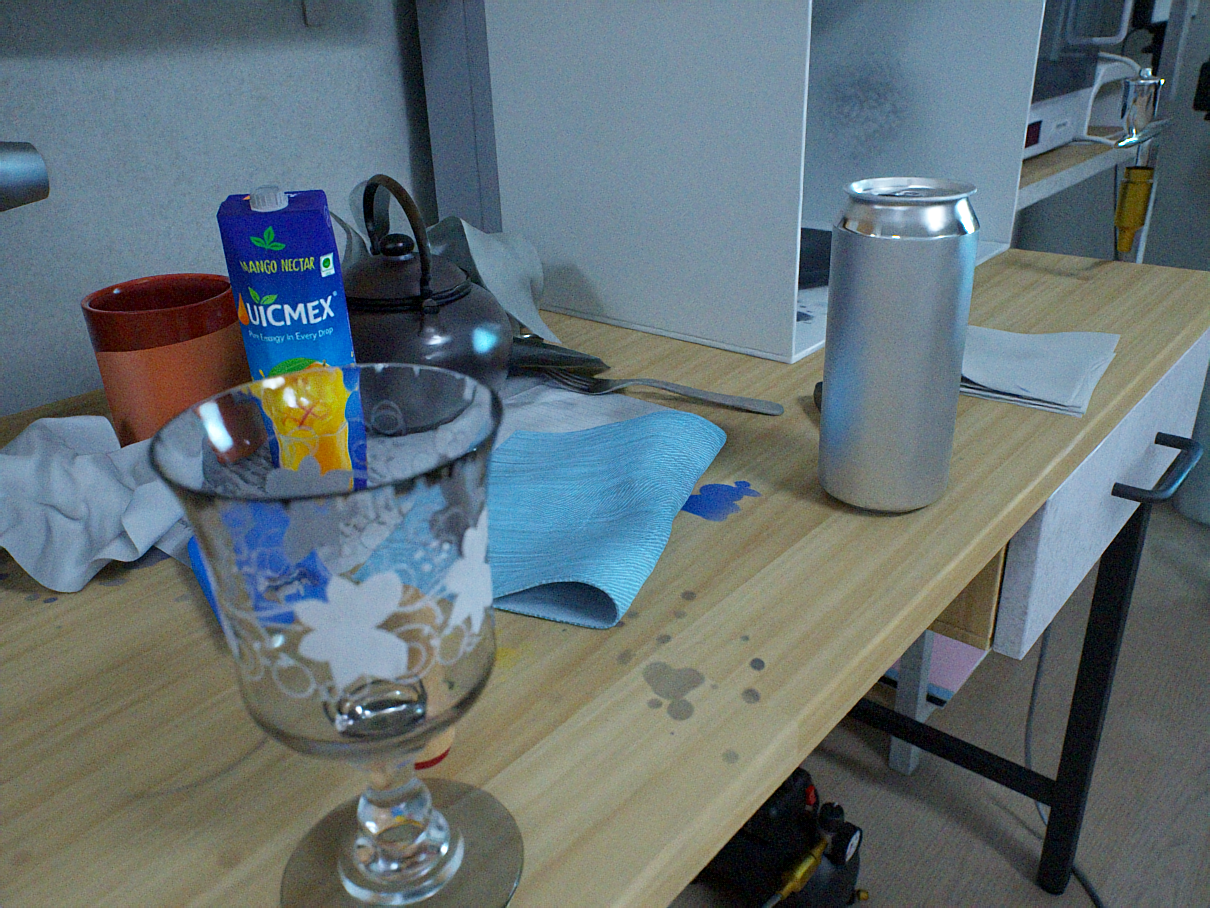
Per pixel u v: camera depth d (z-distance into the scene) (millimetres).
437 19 818
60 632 432
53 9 661
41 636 429
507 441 596
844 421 485
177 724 373
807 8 610
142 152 726
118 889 304
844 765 1381
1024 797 1316
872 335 459
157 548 495
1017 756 1386
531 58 767
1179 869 1204
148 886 304
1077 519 636
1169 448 830
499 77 795
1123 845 1239
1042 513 573
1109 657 1025
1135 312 790
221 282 574
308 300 472
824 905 1081
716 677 387
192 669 404
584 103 748
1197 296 823
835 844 1070
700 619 423
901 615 422
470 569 245
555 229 812
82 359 730
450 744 348
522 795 333
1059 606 660
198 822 327
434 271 581
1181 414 833
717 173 692
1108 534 725
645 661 398
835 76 1045
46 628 435
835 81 1047
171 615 440
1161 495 680
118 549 455
